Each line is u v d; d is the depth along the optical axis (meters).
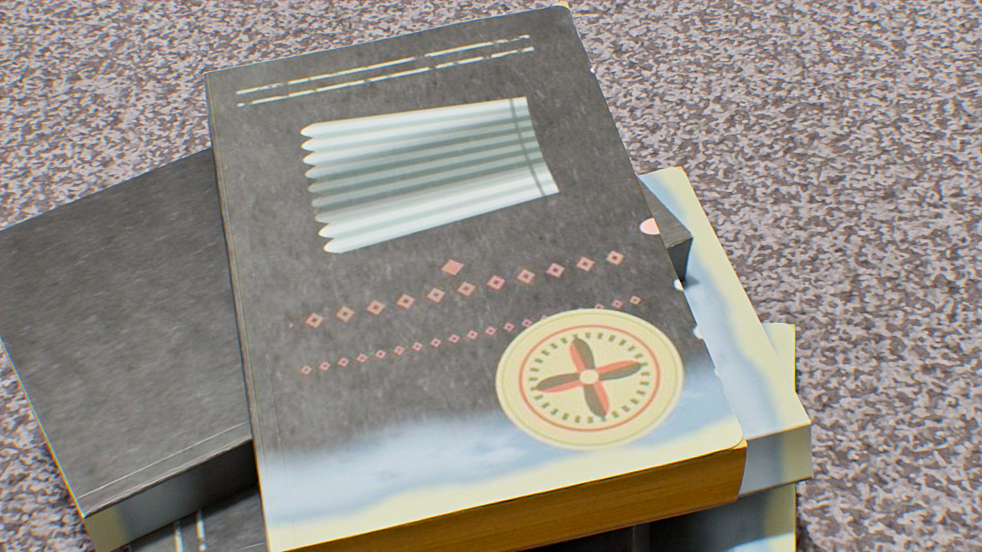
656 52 0.676
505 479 0.386
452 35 0.503
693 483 0.393
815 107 0.637
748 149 0.622
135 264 0.474
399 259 0.439
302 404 0.407
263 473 0.393
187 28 0.731
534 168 0.460
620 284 0.427
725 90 0.651
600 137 0.467
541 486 0.384
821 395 0.526
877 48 0.660
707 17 0.690
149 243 0.479
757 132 0.629
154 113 0.685
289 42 0.713
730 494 0.400
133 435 0.430
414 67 0.495
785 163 0.614
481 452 0.392
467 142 0.470
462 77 0.490
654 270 0.430
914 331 0.542
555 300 0.425
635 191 0.451
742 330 0.464
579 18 0.701
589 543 0.441
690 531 0.466
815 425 0.517
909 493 0.493
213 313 0.458
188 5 0.745
